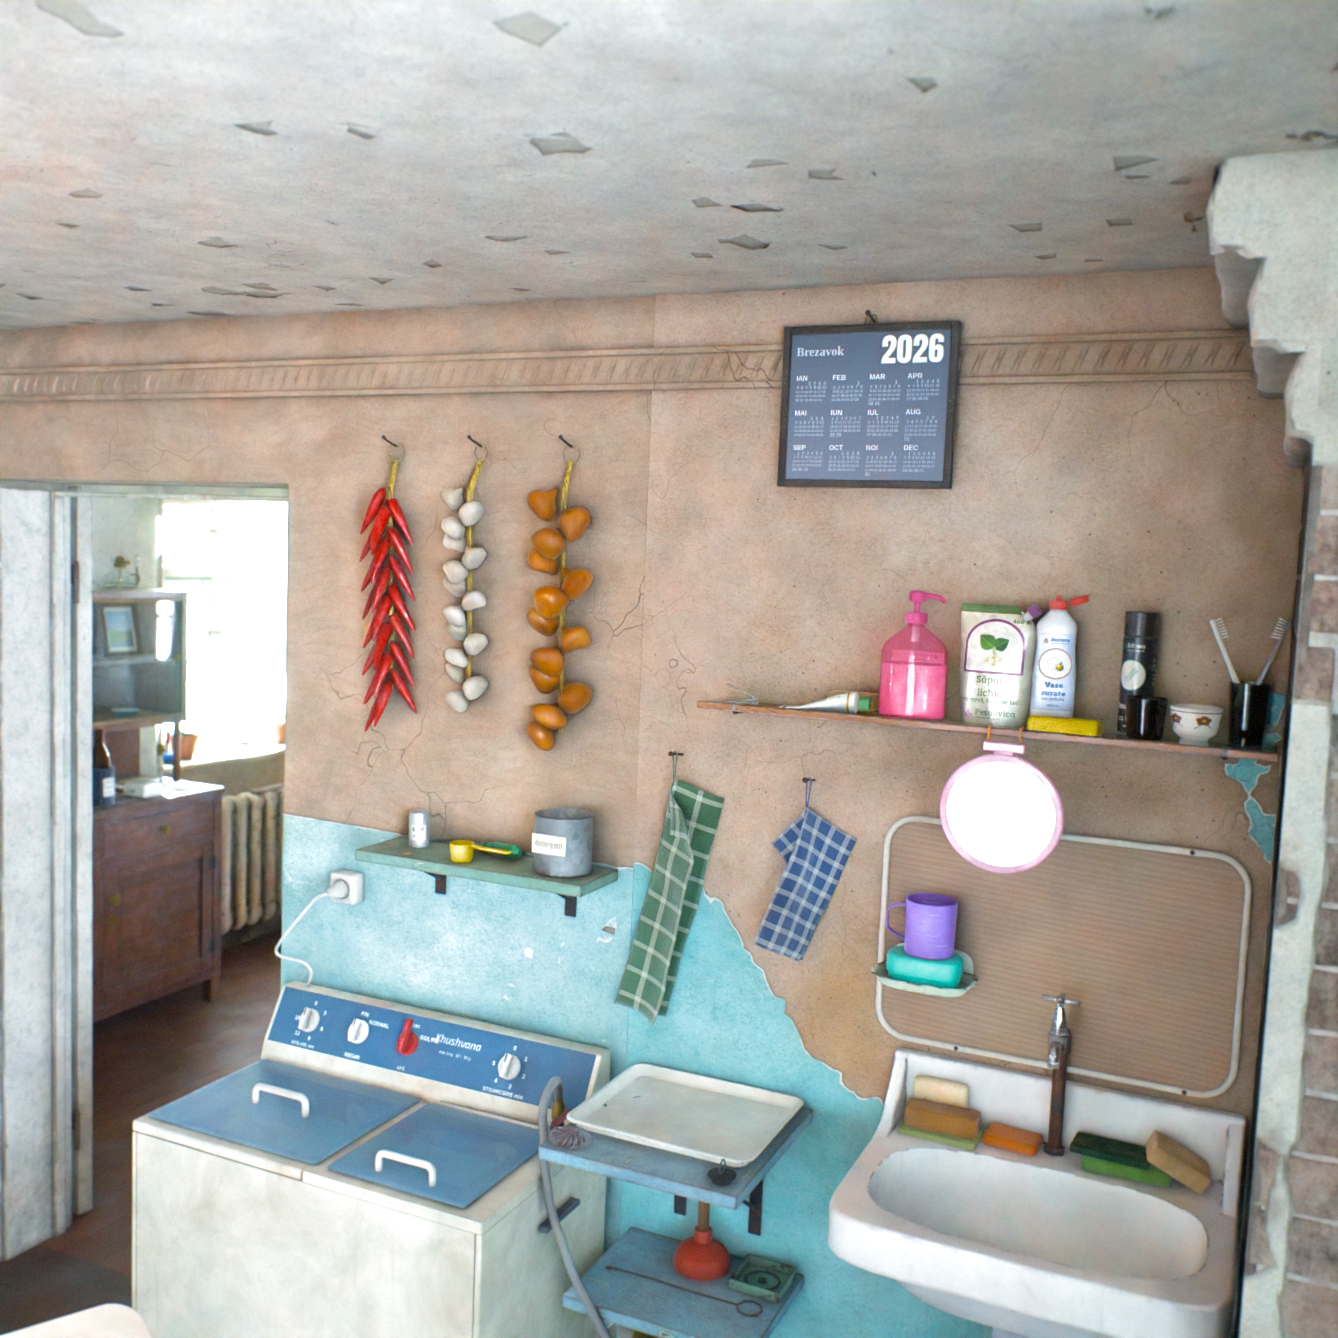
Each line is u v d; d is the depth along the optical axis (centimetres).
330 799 274.4
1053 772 211.5
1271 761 197.8
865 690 223.9
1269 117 132.3
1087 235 180.9
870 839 225.2
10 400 304.8
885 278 214.2
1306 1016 148.7
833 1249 188.7
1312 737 145.9
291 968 281.5
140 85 135.9
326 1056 263.6
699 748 237.7
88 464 297.4
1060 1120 208.7
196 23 118.8
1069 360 205.8
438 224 190.0
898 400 215.9
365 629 267.8
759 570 230.6
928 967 211.3
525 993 256.8
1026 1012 215.2
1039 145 143.8
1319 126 133.8
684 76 126.7
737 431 230.5
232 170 166.3
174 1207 236.4
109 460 294.6
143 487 521.9
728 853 236.7
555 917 252.7
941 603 217.4
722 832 236.9
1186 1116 203.8
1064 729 197.2
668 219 181.8
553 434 246.4
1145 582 203.7
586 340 242.1
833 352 220.0
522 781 254.1
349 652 269.9
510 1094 246.0
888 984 214.1
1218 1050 203.0
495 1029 254.0
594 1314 221.5
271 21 117.4
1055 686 203.7
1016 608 207.4
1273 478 195.2
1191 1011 204.3
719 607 234.2
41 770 326.1
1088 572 207.2
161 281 240.4
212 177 170.0
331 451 268.4
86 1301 311.6
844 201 169.3
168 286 245.5
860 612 223.3
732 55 121.5
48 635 325.0
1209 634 200.2
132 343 289.5
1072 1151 205.1
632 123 142.1
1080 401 206.1
